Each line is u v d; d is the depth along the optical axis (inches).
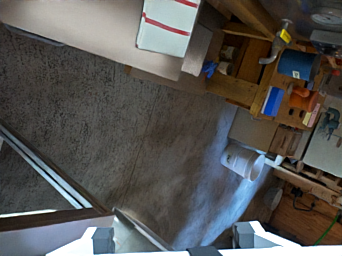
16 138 41.98
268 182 186.30
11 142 42.60
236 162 116.81
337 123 88.73
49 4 16.65
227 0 34.82
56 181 35.44
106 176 75.50
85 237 6.21
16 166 56.28
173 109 86.95
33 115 55.35
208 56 47.57
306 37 37.86
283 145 118.92
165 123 86.37
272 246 5.76
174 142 93.16
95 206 30.86
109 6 19.54
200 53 44.39
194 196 116.25
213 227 142.49
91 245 6.12
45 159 38.64
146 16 21.77
